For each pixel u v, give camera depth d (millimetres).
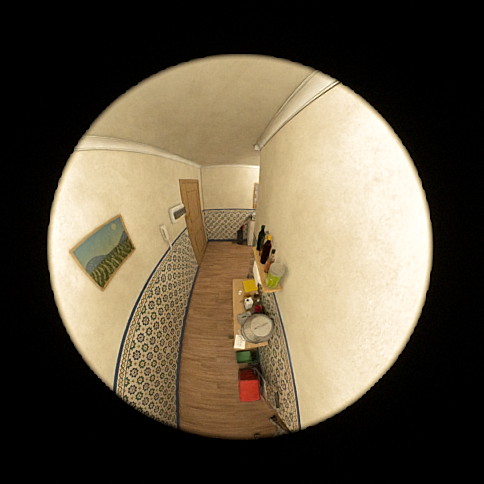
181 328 1135
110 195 248
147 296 668
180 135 436
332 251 244
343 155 109
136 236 605
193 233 2130
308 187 327
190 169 1533
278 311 613
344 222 187
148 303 654
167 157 763
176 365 581
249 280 1358
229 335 1230
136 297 519
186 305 1514
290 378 207
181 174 1258
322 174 227
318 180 258
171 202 1160
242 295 1169
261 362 746
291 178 440
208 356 885
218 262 2669
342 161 124
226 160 1662
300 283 421
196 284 2041
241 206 2847
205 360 818
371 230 99
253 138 659
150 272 785
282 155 461
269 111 222
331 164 170
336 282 214
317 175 254
